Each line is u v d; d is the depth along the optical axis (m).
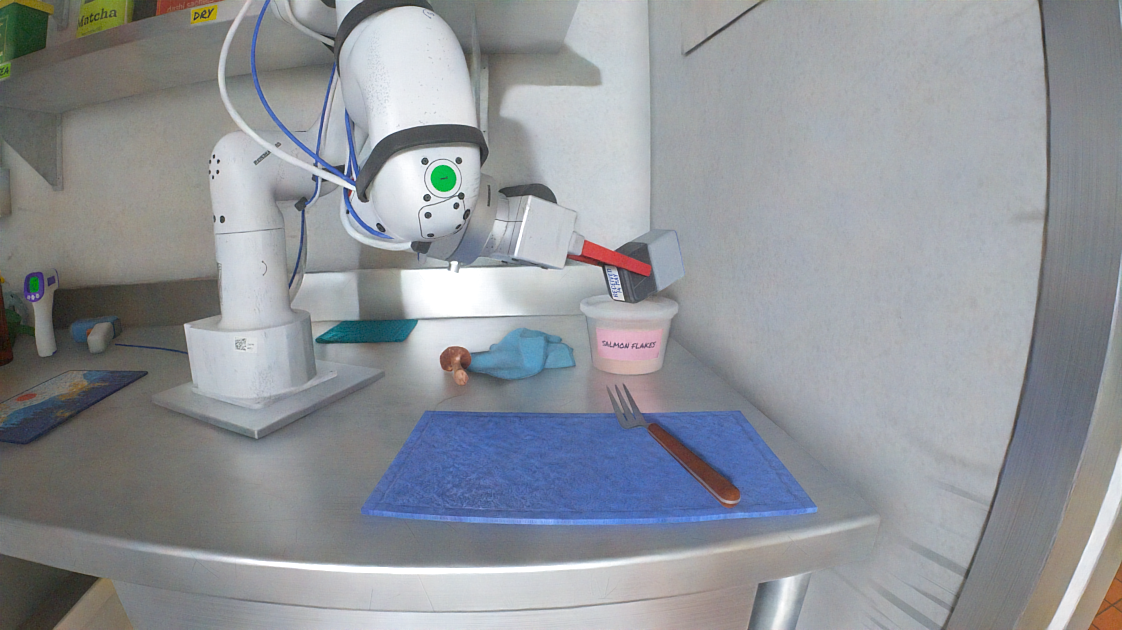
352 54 0.333
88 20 0.593
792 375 0.478
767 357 0.530
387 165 0.324
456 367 0.603
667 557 0.298
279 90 0.845
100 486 0.322
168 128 0.831
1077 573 0.197
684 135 0.751
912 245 0.307
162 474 0.355
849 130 0.365
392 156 0.321
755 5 0.487
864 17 0.320
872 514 0.315
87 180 0.826
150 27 0.543
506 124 0.903
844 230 0.386
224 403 0.492
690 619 0.338
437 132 0.323
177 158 0.846
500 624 0.323
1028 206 0.207
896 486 0.320
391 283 0.916
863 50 0.330
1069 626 0.209
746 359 0.581
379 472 0.393
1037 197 0.200
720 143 0.624
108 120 0.807
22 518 0.258
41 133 0.742
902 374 0.321
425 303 0.930
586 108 0.910
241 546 0.283
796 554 0.308
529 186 0.429
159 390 0.543
